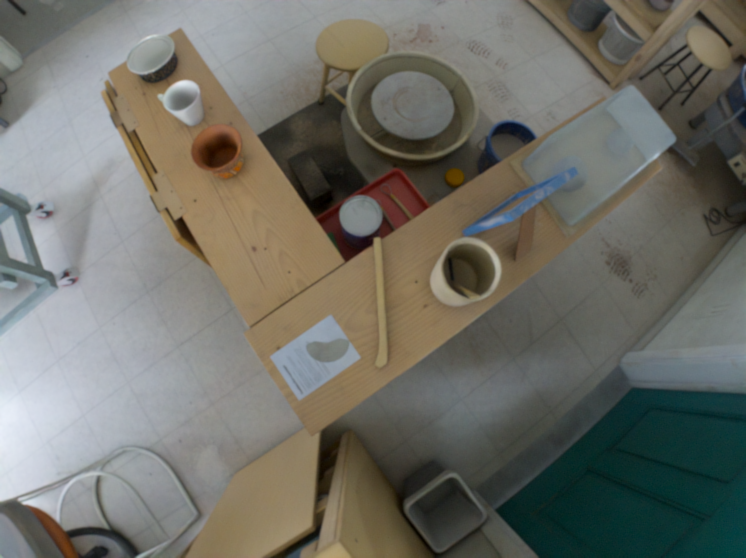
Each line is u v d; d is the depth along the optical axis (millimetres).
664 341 1568
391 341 932
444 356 1708
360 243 1056
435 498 1590
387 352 916
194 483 1560
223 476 1572
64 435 1558
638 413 1472
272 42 1979
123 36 1972
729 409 1054
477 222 970
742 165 1639
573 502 1270
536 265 982
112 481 1536
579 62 2052
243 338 1686
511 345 1728
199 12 2014
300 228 977
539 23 2095
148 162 1017
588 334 1752
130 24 1991
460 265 965
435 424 1653
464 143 1466
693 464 988
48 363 1616
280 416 1633
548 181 841
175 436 1593
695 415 1186
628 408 1566
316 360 917
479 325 1739
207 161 968
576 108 1983
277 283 949
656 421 1333
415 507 1471
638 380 1641
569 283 1793
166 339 1669
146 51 999
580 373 1717
